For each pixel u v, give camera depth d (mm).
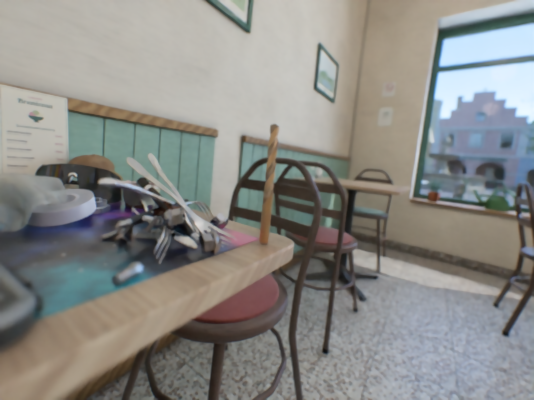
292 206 1227
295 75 1688
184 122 978
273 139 295
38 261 210
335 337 1210
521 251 1456
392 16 2656
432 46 2456
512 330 1424
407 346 1199
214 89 1116
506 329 1363
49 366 117
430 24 2464
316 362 1047
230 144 1248
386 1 2687
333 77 2223
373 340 1215
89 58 716
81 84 708
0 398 103
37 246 238
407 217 2602
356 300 1434
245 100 1298
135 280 193
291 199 1843
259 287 719
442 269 2232
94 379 829
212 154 1139
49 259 215
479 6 2258
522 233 1571
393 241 2678
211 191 1182
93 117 731
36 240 252
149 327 156
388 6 2677
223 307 608
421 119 2517
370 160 2807
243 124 1310
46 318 145
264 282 754
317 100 2029
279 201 1292
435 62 2654
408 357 1129
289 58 1598
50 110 545
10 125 496
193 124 1014
